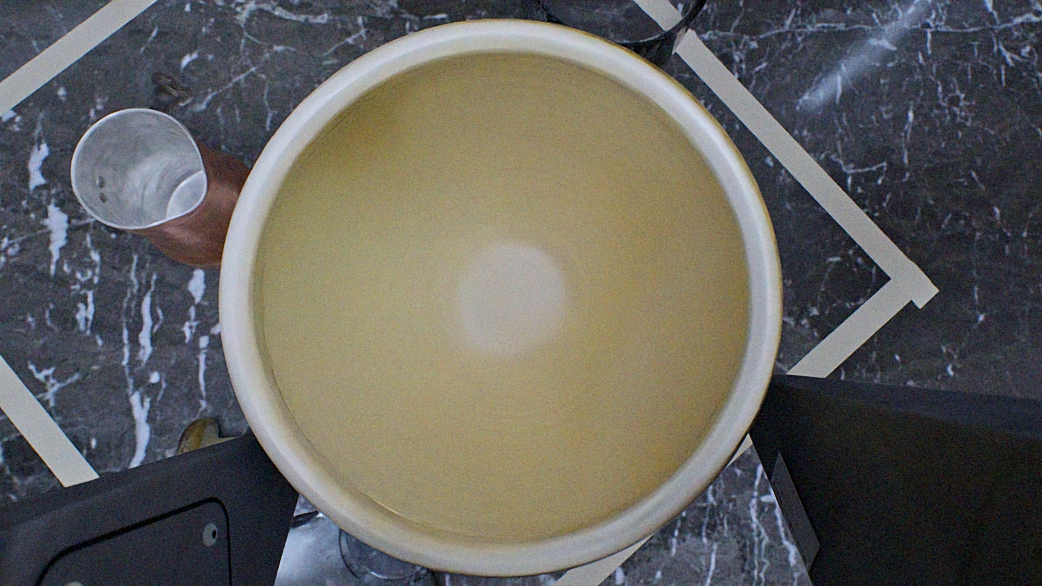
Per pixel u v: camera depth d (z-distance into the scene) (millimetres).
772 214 380
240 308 94
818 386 87
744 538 355
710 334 115
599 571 350
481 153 144
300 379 112
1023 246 382
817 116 389
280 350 108
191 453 94
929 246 380
